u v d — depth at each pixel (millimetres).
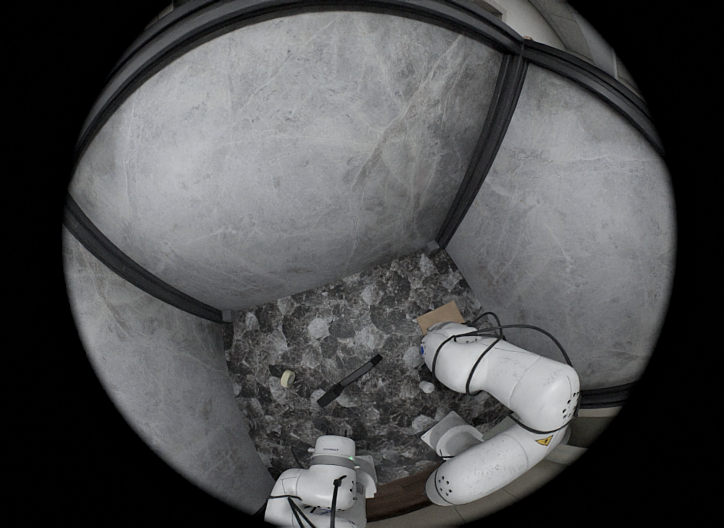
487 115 271
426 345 279
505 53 150
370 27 114
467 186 426
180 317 290
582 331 169
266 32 83
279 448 236
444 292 569
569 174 179
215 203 215
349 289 580
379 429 312
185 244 230
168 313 250
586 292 173
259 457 189
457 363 188
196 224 219
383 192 356
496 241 416
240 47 84
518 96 203
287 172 240
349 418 334
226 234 268
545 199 248
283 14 73
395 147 279
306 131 204
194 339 307
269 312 519
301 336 481
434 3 73
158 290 223
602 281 137
